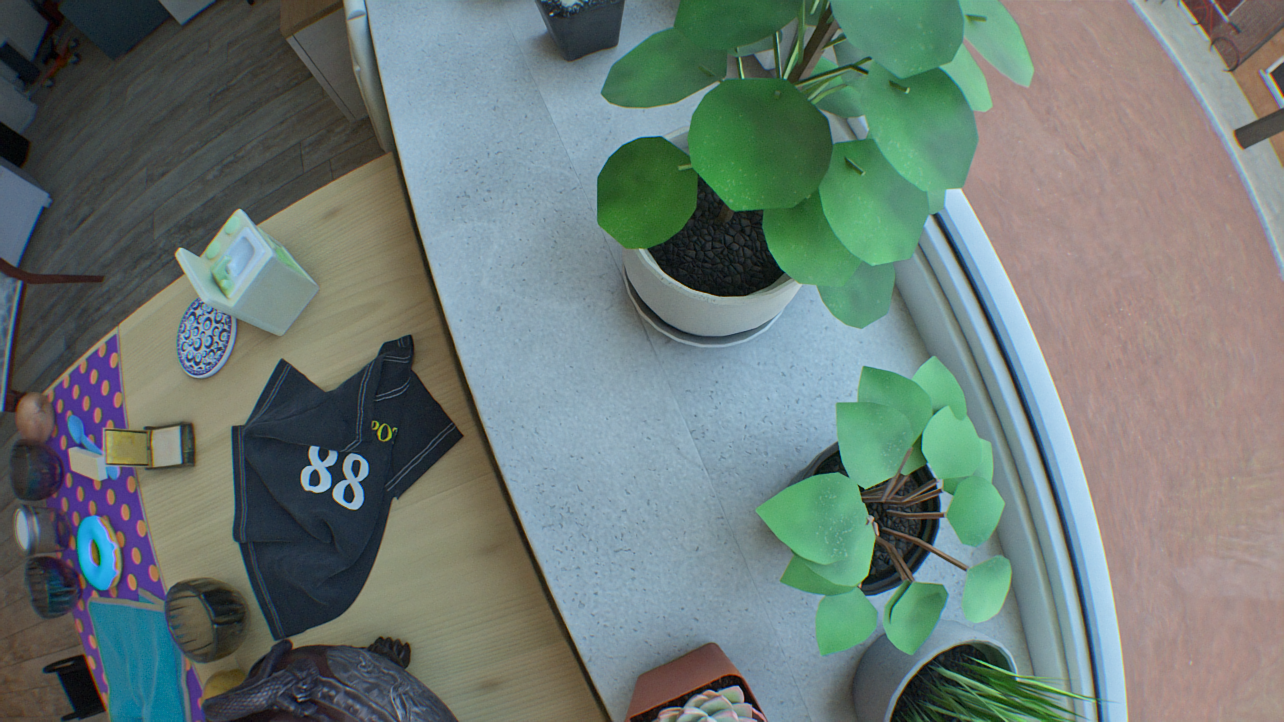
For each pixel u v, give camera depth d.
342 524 0.449
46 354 1.280
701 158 0.176
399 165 0.550
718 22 0.144
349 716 0.308
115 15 1.260
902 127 0.144
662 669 0.322
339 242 0.522
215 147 1.387
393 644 0.445
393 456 0.483
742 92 0.168
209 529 0.472
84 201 1.387
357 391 0.480
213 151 1.385
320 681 0.320
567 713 0.445
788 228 0.199
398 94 0.406
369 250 0.520
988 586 0.212
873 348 0.366
